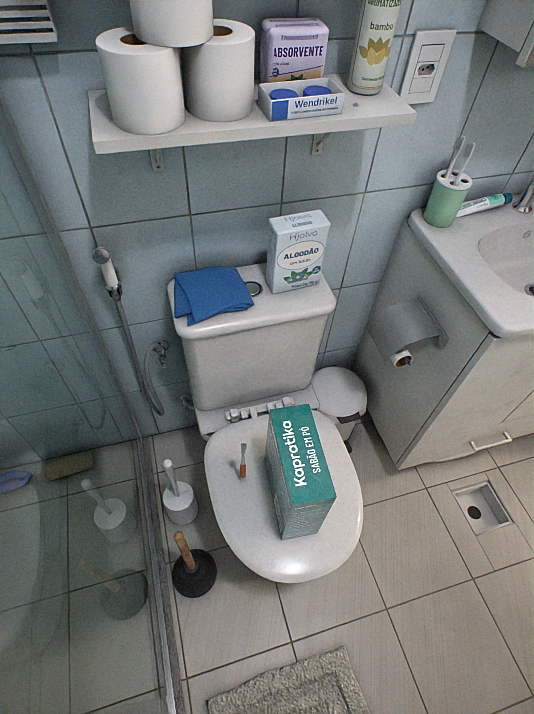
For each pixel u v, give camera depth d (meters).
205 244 0.980
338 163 0.913
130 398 1.367
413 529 1.426
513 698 1.166
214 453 1.087
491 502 1.536
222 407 1.214
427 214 1.021
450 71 0.825
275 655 1.200
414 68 0.791
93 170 0.782
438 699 1.157
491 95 0.889
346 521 1.001
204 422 1.183
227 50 0.566
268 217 0.971
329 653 1.196
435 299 1.025
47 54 0.634
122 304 1.051
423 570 1.350
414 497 1.492
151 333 1.160
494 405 1.171
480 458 1.592
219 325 0.923
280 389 1.219
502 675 1.196
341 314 1.332
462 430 1.263
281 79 0.682
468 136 0.952
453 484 1.526
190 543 1.367
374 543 1.393
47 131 0.712
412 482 1.524
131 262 0.962
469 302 0.905
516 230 1.068
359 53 0.675
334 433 1.138
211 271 0.990
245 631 1.231
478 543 1.408
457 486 1.522
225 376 1.087
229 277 0.976
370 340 1.405
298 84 0.672
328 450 1.105
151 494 1.450
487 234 1.029
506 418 1.292
